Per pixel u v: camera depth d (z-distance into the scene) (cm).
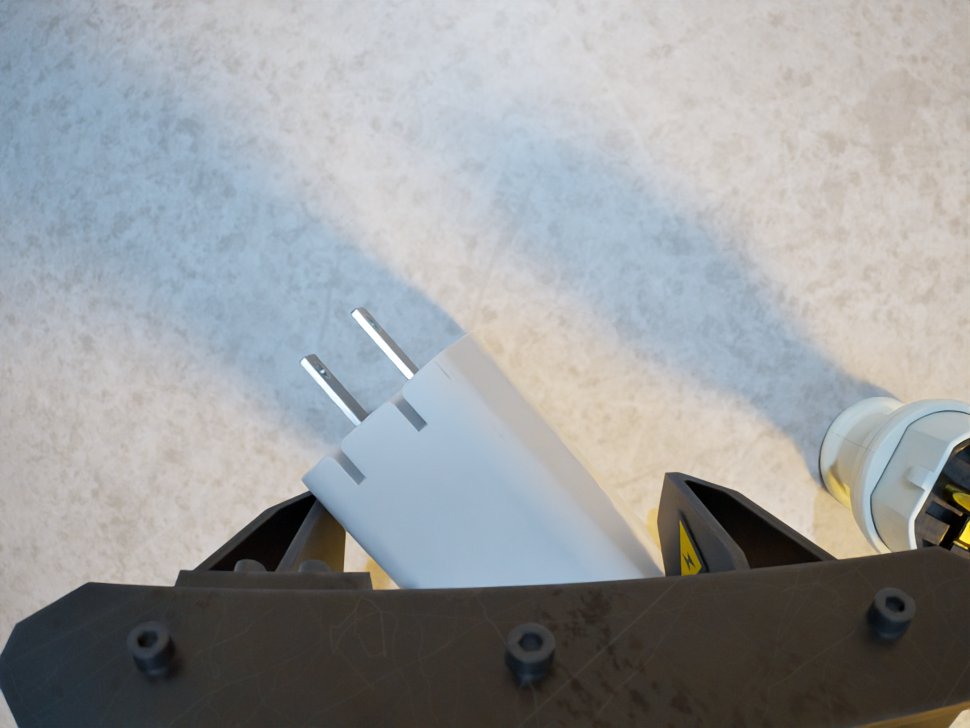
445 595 7.1
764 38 17.7
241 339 19.1
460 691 6.2
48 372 19.5
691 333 18.5
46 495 19.9
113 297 19.2
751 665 6.3
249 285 19.0
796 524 18.9
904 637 6.4
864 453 15.3
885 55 17.5
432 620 6.9
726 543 10.7
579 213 18.4
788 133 17.9
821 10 17.5
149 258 19.0
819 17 17.5
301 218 18.7
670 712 5.9
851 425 18.1
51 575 20.2
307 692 6.1
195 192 18.8
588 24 17.9
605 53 17.9
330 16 18.2
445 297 18.7
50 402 19.6
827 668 6.2
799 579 7.2
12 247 19.2
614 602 7.0
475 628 6.8
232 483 19.5
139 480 19.7
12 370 19.6
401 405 12.5
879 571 7.2
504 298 18.7
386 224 18.6
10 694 5.7
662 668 6.3
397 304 18.8
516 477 12.2
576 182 18.3
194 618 6.8
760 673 6.2
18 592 20.4
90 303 19.3
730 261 18.3
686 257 18.3
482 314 18.7
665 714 5.9
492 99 18.2
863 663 6.2
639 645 6.6
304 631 6.7
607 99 18.0
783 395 18.6
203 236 18.9
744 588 7.1
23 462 19.9
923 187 17.8
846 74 17.6
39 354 19.5
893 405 18.0
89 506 19.9
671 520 13.7
